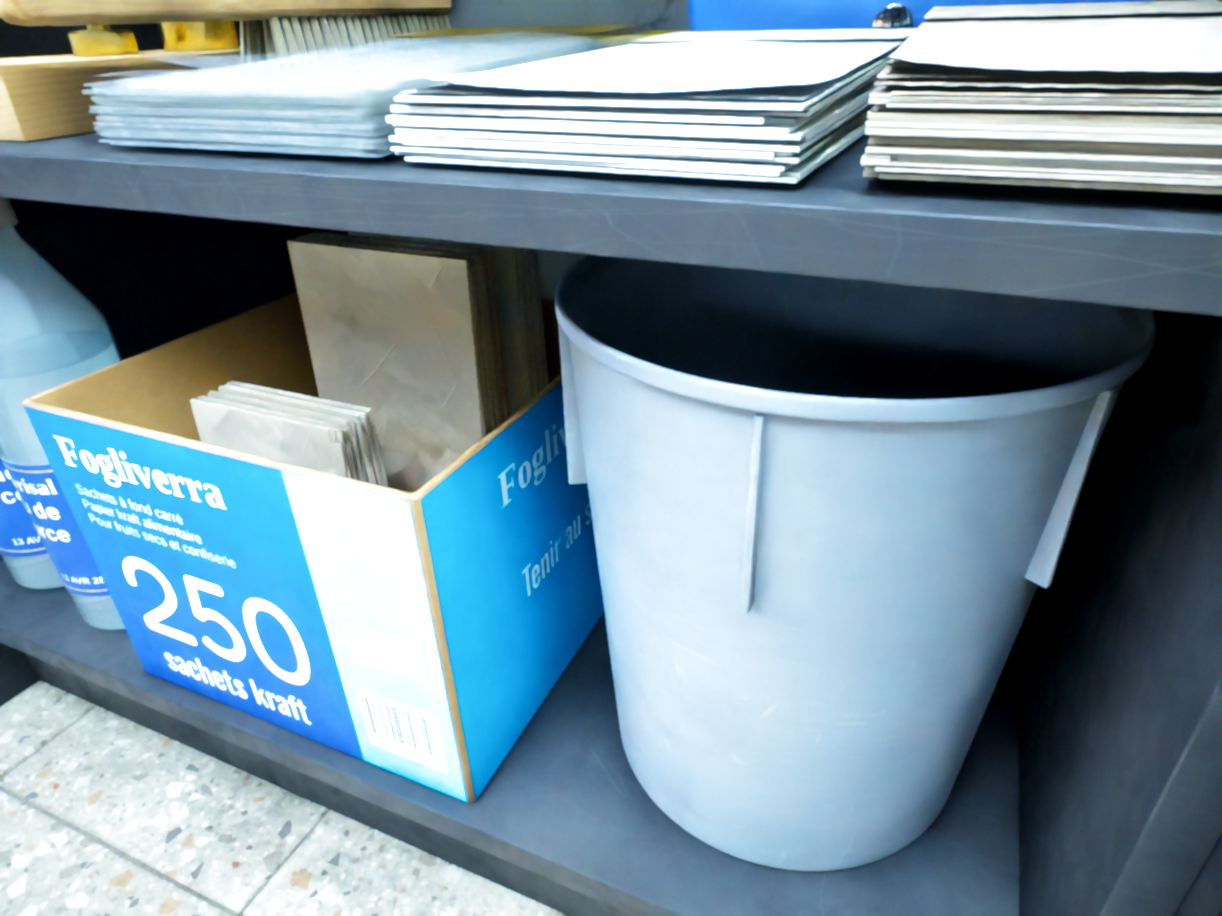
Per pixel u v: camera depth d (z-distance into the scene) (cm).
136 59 36.9
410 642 37.0
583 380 31.1
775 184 21.4
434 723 39.5
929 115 18.5
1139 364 25.8
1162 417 29.8
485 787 43.0
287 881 51.1
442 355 46.4
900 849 39.1
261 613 41.4
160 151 29.9
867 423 23.8
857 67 25.9
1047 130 17.6
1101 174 17.7
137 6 32.2
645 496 29.8
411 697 39.3
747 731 33.3
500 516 38.8
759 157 20.3
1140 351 25.7
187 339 49.3
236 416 40.9
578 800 42.2
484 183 22.6
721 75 24.1
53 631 55.0
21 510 55.3
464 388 46.8
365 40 43.8
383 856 52.4
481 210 22.9
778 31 40.2
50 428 41.2
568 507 46.2
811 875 38.2
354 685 41.0
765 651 30.3
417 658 37.4
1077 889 28.5
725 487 26.8
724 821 37.7
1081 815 29.9
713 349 45.7
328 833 54.0
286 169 25.5
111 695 62.3
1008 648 33.8
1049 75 18.0
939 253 18.4
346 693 41.7
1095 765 29.4
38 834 54.5
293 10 38.6
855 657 29.5
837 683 30.4
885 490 25.1
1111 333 31.5
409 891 50.3
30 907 50.0
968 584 28.1
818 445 24.5
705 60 28.5
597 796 42.4
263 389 43.0
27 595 58.6
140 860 52.7
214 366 51.5
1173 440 27.9
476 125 23.3
